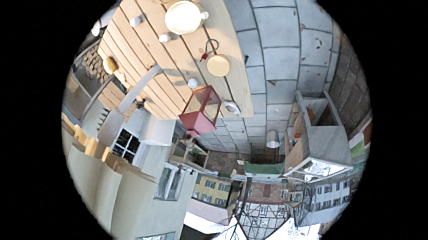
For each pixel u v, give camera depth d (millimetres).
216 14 202
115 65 397
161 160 2559
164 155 2673
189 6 177
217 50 308
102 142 209
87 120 923
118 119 267
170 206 2544
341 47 352
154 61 381
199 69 401
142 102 615
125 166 291
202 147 3799
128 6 136
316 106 925
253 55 900
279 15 481
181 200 3046
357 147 1327
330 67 611
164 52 338
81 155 75
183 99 578
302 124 1260
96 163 122
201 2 171
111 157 306
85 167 83
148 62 387
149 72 390
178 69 410
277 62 875
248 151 3106
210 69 353
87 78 817
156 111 767
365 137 247
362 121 282
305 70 807
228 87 446
